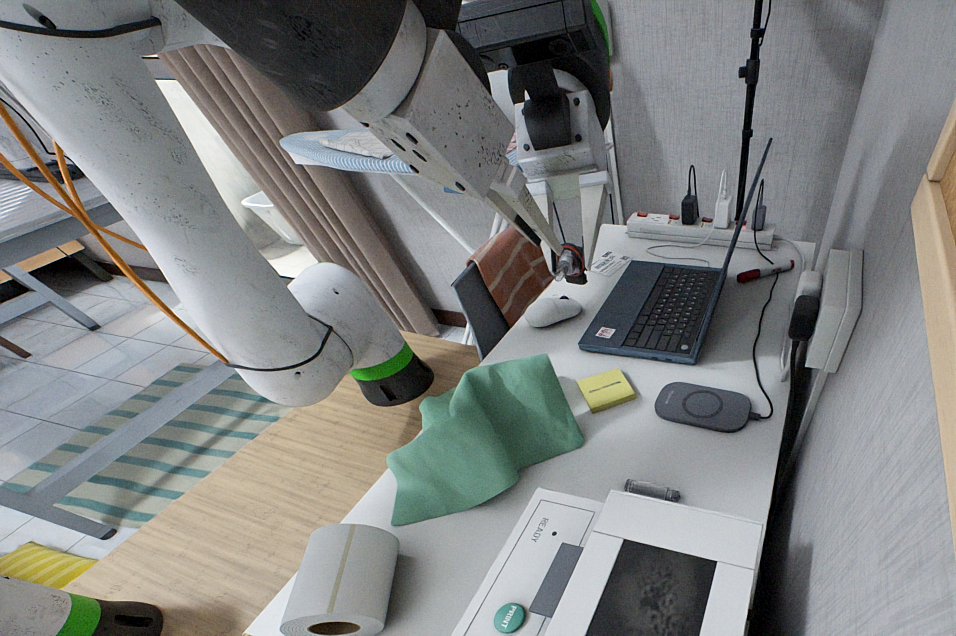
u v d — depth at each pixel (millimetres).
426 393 873
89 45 334
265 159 1389
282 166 1389
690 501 499
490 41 294
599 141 382
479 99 234
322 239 1605
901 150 337
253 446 796
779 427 568
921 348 187
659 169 1257
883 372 243
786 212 1260
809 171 1160
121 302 2319
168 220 427
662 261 860
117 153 377
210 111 1292
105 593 622
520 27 288
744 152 982
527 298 910
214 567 642
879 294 300
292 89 192
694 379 633
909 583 147
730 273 822
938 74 269
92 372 1936
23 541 1384
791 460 624
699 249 887
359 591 378
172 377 1883
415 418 829
